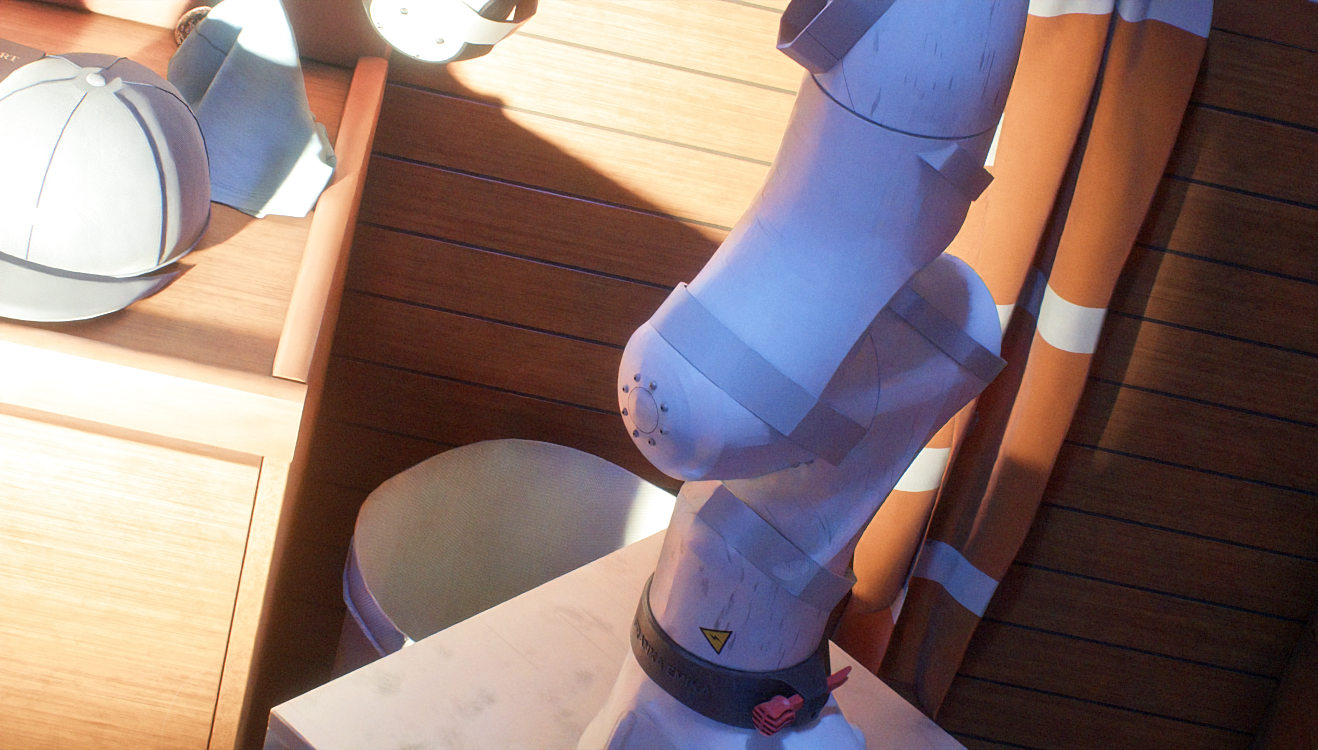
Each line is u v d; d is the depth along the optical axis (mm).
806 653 1826
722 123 2389
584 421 2559
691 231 2447
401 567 2535
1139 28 2271
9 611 2085
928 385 1734
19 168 2003
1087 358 2439
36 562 2060
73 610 2082
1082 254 2379
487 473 2523
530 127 2400
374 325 2515
